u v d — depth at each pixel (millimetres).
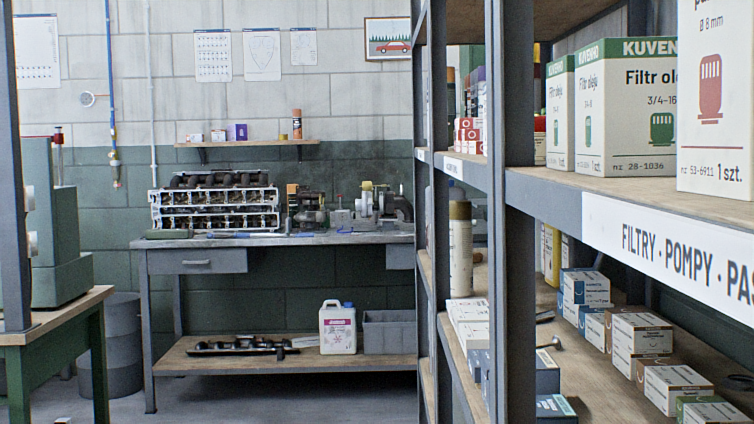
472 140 1543
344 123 4546
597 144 571
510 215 810
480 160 1047
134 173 4575
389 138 4552
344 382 4421
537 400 1044
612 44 550
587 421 1107
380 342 4075
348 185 4576
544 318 1691
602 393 1225
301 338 4454
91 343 2628
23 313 2010
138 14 4498
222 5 4493
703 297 294
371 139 4553
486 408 1159
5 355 2040
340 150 4559
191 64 4520
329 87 4530
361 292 4628
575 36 2546
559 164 694
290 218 4167
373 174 4570
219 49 4509
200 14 4497
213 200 4096
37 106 4544
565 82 665
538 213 611
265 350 4094
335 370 3966
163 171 4573
